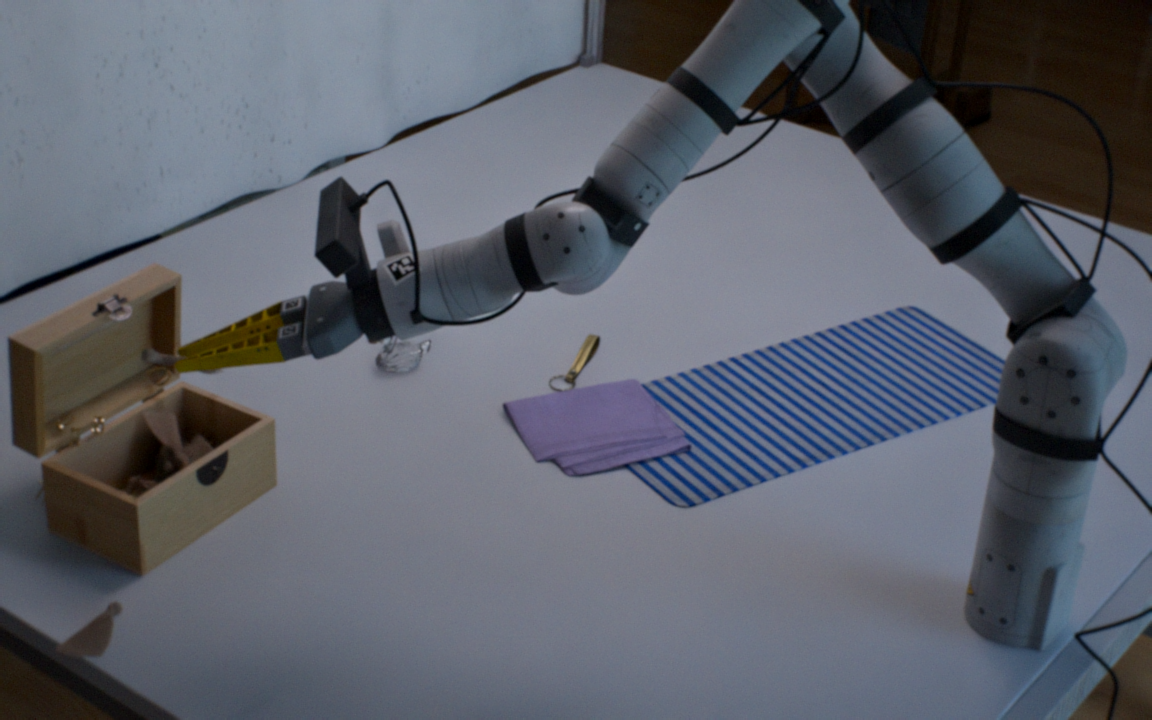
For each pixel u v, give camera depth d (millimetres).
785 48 1626
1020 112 5161
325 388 2138
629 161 1619
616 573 1852
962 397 2188
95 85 2303
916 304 2397
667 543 1902
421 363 2199
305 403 2107
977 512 1981
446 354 2221
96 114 2320
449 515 1926
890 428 2118
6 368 2141
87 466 1873
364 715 1648
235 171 2557
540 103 2938
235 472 1887
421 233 2507
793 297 2397
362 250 1622
